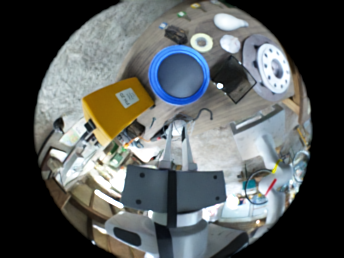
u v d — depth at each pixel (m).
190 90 0.231
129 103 0.199
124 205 0.050
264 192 0.162
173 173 0.087
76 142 0.320
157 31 0.124
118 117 0.168
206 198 0.072
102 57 0.124
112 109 0.158
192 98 0.238
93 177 2.014
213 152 1.579
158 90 0.254
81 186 1.165
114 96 0.165
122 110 0.179
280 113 0.205
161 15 0.071
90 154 0.956
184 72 0.199
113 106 0.161
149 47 0.170
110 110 0.153
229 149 1.364
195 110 0.273
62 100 0.082
